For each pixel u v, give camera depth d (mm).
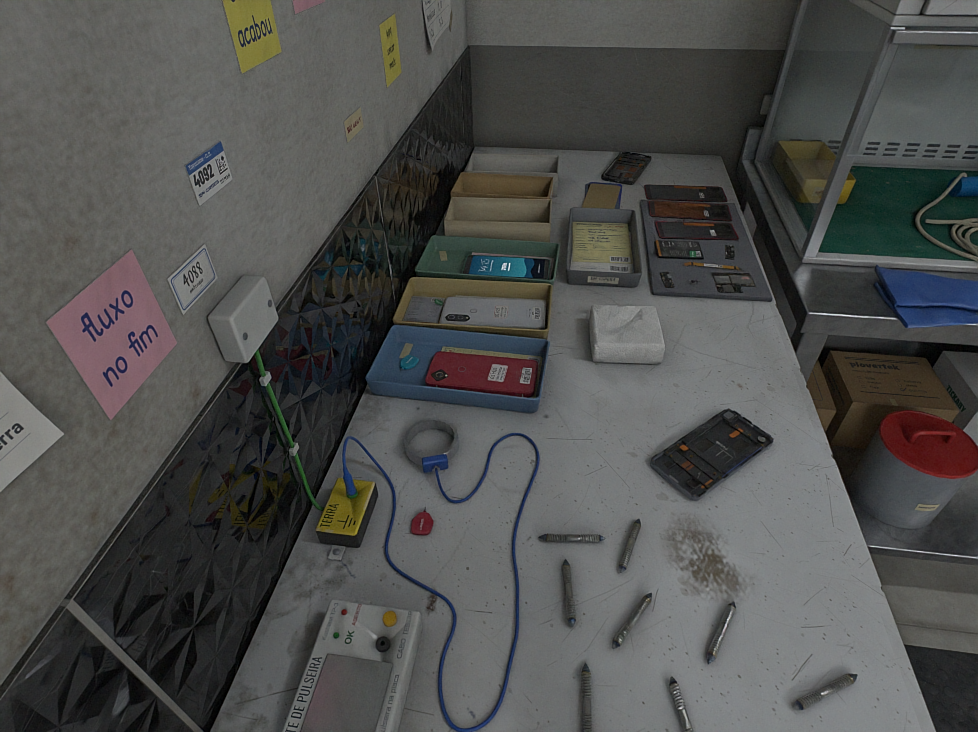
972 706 1246
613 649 529
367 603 563
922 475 1231
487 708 495
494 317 892
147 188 377
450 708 495
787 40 1214
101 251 344
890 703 491
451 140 1204
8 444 291
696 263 1002
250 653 533
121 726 385
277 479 572
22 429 297
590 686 502
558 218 1159
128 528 377
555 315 915
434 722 487
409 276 978
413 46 914
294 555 608
